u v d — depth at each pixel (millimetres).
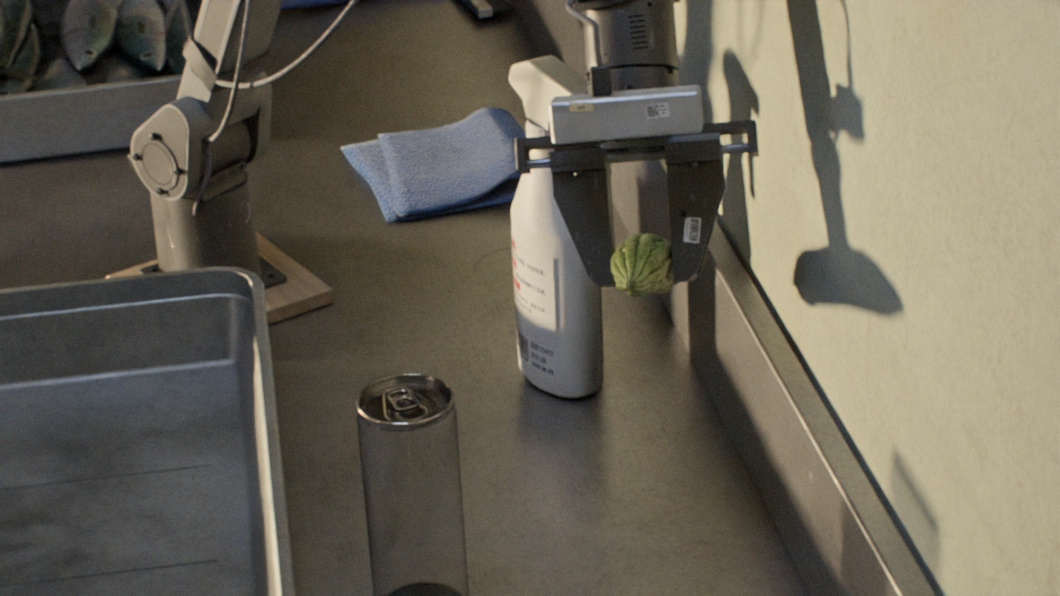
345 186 2038
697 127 1362
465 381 1730
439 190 1996
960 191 1158
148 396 1728
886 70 1253
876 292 1325
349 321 1820
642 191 1846
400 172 2031
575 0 1408
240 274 1739
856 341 1378
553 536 1545
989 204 1119
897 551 1306
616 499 1581
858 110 1314
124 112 2096
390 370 1749
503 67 2260
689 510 1565
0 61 2196
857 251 1352
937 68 1169
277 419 1553
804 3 1397
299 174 2064
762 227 1570
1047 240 1049
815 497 1425
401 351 1774
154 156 1767
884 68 1257
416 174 2025
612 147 1423
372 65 2279
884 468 1353
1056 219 1035
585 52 1430
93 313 1742
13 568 1537
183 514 1585
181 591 1506
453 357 1762
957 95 1145
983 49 1100
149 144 1764
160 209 1836
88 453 1661
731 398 1622
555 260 1644
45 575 1526
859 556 1342
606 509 1570
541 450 1640
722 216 1684
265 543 1492
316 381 1740
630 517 1561
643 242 1374
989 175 1114
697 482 1595
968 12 1114
